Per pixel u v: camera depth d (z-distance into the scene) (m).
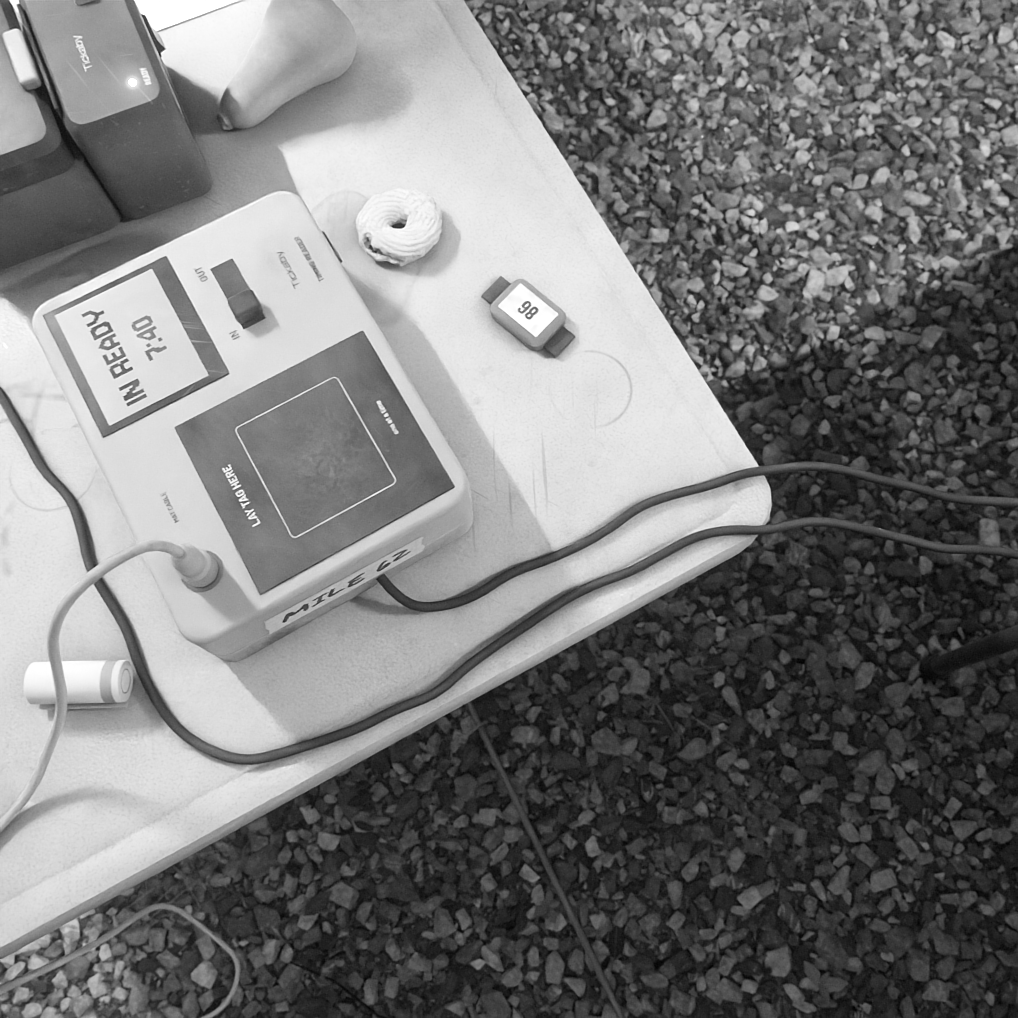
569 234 0.754
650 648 1.415
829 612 1.432
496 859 1.327
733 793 1.361
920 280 1.593
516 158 0.772
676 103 1.688
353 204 0.757
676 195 1.632
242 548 0.600
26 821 0.624
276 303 0.649
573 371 0.721
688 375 0.722
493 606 0.670
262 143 0.771
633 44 1.706
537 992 1.283
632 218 1.619
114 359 0.633
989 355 1.559
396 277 0.740
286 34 0.731
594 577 0.677
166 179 0.719
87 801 0.628
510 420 0.709
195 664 0.654
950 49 1.725
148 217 0.750
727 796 1.358
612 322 0.733
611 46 1.701
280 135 0.774
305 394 0.629
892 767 1.372
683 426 0.710
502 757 1.358
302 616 0.638
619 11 1.715
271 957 1.280
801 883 1.326
